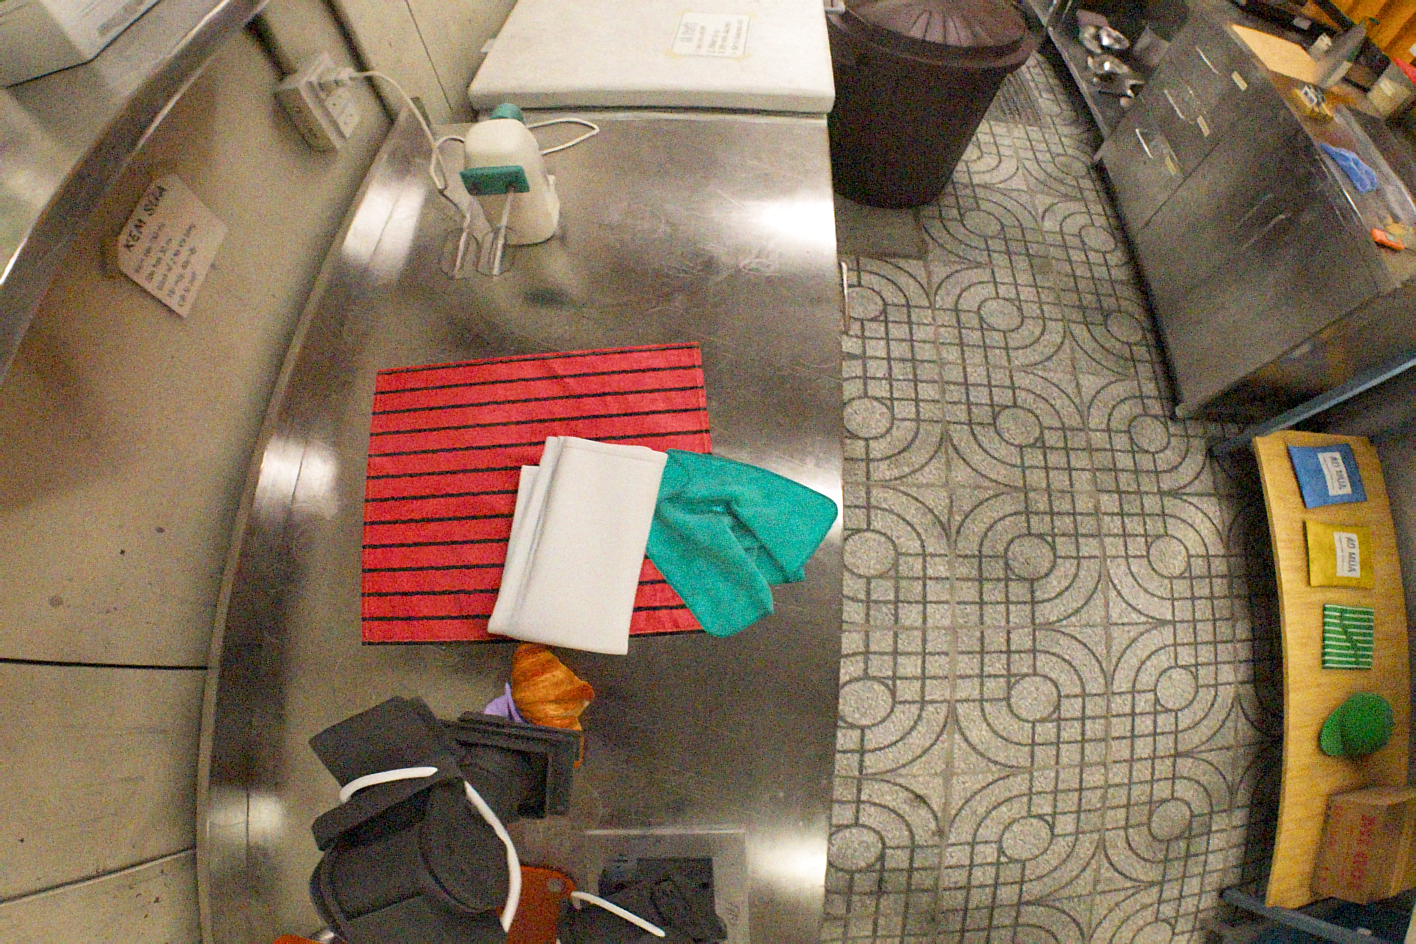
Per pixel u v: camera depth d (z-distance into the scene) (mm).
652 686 628
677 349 767
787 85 959
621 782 591
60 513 408
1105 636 1448
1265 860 1187
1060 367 1724
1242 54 1141
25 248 160
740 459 717
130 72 195
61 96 195
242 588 605
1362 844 901
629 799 584
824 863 558
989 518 1564
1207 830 1240
